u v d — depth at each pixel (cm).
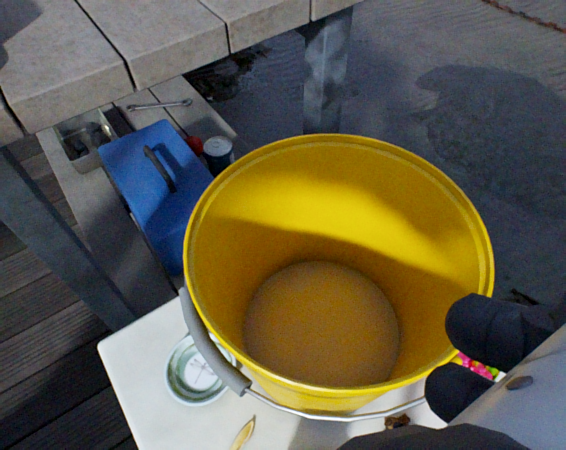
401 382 27.9
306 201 50.0
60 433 99.5
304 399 36.3
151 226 83.8
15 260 130.3
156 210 86.2
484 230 34.9
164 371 51.9
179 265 91.5
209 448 48.5
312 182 47.7
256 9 45.7
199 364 53.7
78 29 44.9
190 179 91.0
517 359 10.0
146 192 89.4
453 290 38.6
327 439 48.5
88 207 107.6
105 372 107.8
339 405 37.5
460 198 37.8
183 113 128.8
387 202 46.4
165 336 57.1
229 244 45.8
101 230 102.9
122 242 100.3
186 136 122.4
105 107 132.6
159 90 136.7
